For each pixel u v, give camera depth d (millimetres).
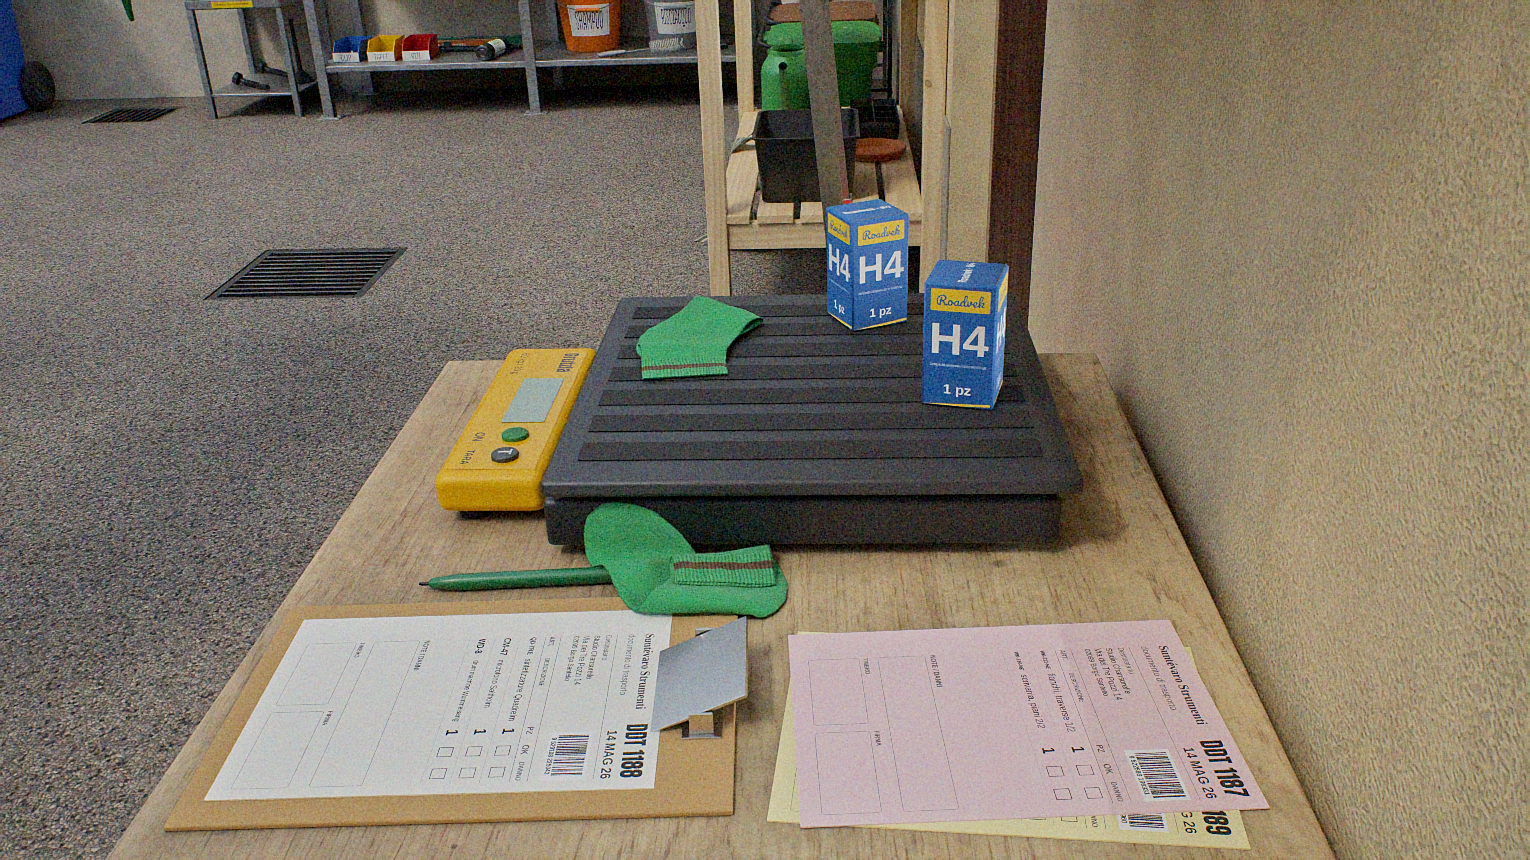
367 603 754
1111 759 608
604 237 3536
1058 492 744
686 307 983
